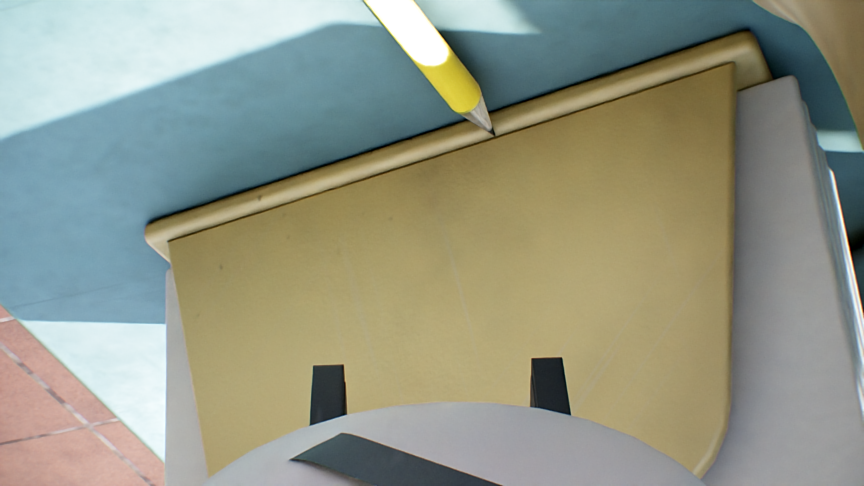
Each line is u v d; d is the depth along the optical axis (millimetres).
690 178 321
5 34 312
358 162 352
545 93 341
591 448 181
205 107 336
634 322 313
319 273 347
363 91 336
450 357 326
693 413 301
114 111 335
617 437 186
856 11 267
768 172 326
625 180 326
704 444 298
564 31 324
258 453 187
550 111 339
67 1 305
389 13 303
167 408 361
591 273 321
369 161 351
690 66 330
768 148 328
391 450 175
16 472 2348
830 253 315
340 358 336
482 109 332
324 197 354
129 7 308
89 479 2389
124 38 315
